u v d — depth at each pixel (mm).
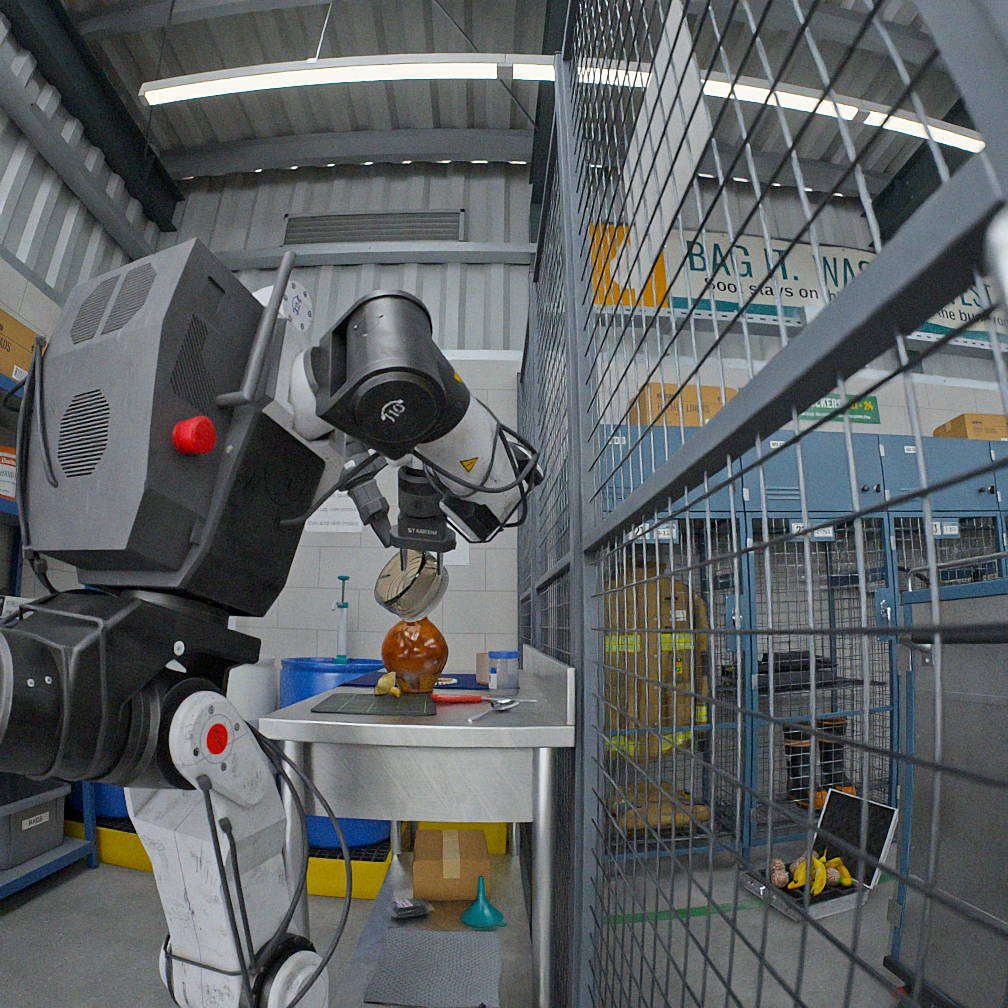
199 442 492
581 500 1004
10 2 1679
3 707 352
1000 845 872
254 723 2354
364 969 1168
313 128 3342
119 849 2002
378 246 3380
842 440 2617
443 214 3516
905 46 2382
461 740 923
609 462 2549
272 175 3615
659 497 566
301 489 639
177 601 549
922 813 1126
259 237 3513
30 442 523
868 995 1205
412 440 611
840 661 2905
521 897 1613
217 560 537
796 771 2609
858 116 2230
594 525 995
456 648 2936
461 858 1622
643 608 2730
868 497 2568
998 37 124
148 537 477
